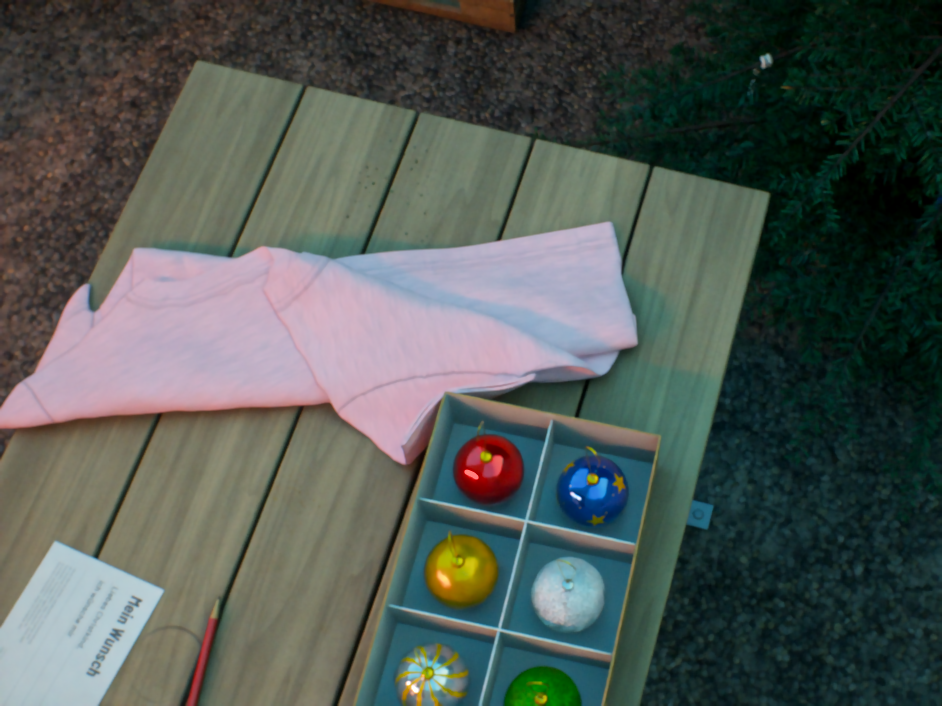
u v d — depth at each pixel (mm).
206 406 1114
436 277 1160
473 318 1123
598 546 1042
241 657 1042
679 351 1151
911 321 1480
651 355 1149
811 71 1438
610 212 1209
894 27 1345
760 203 1212
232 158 1234
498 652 1011
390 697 1025
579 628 1010
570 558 1024
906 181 1523
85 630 1050
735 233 1199
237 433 1120
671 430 1120
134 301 1151
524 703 967
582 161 1232
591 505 1033
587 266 1180
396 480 1102
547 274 1173
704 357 1148
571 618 1001
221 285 1157
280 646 1045
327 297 1136
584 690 1026
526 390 1136
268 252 1164
